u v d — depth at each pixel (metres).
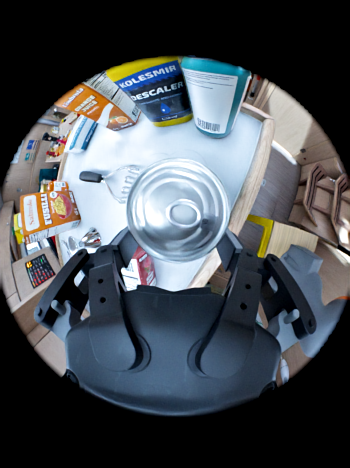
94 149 0.174
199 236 0.076
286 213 0.797
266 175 0.758
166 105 0.077
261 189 0.820
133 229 0.085
